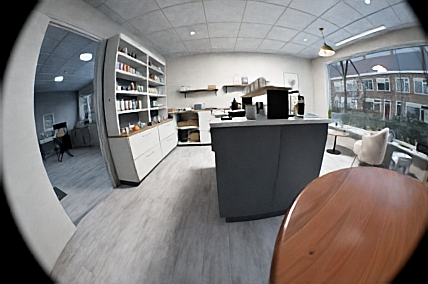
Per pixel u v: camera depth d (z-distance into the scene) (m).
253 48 3.031
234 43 2.739
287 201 0.960
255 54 3.318
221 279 0.464
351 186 0.271
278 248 0.169
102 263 0.324
